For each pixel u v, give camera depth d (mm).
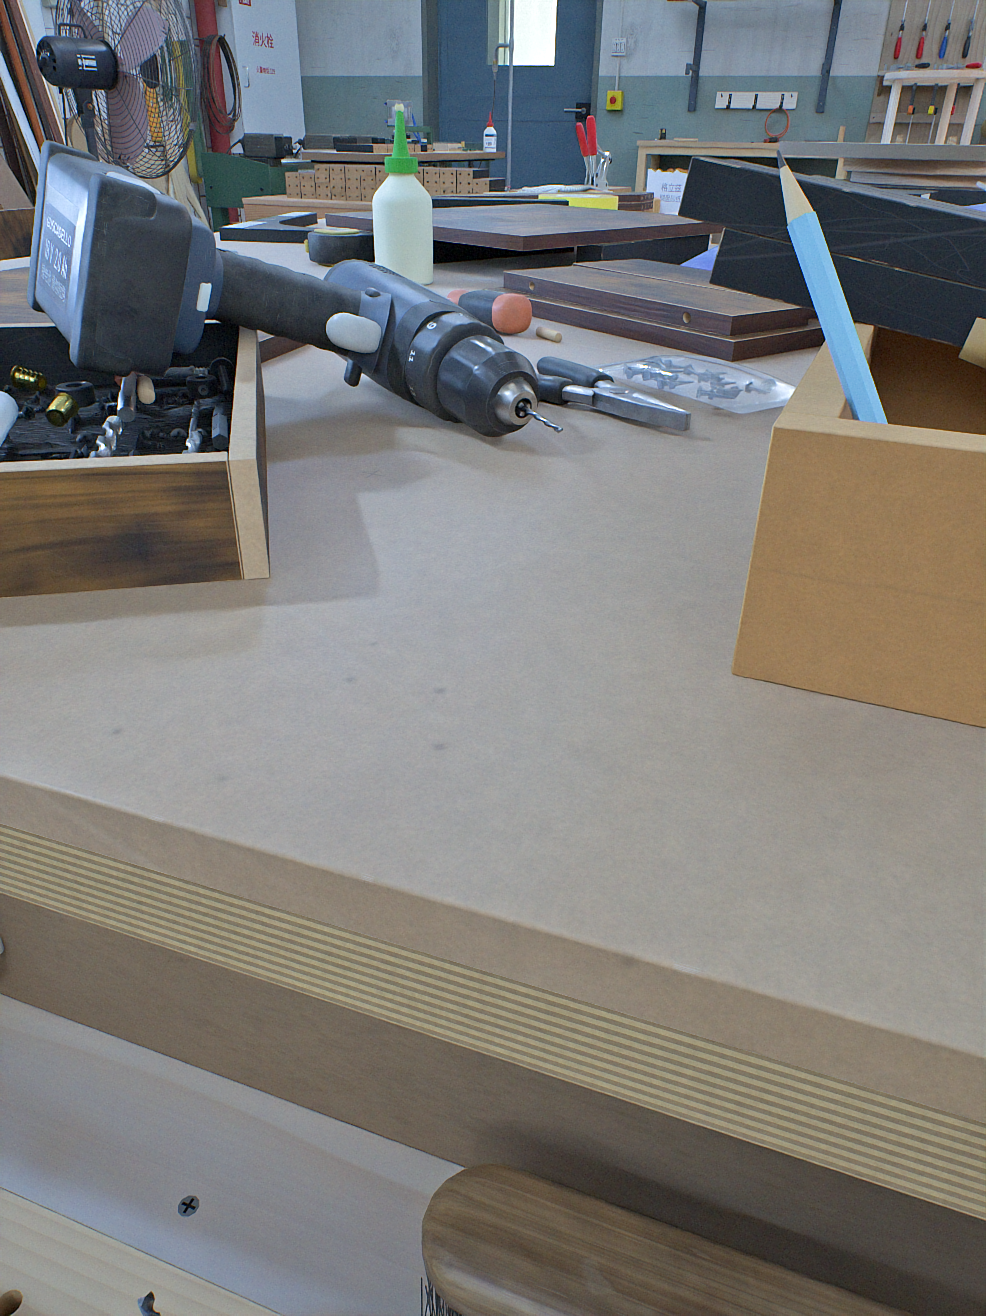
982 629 237
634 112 5579
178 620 295
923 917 187
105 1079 379
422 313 481
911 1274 290
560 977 188
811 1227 296
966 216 337
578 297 779
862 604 246
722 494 411
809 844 206
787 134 5361
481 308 734
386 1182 344
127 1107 368
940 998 170
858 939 182
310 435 480
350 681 264
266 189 3513
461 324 470
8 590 306
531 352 676
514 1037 205
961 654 242
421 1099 339
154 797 217
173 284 403
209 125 5476
